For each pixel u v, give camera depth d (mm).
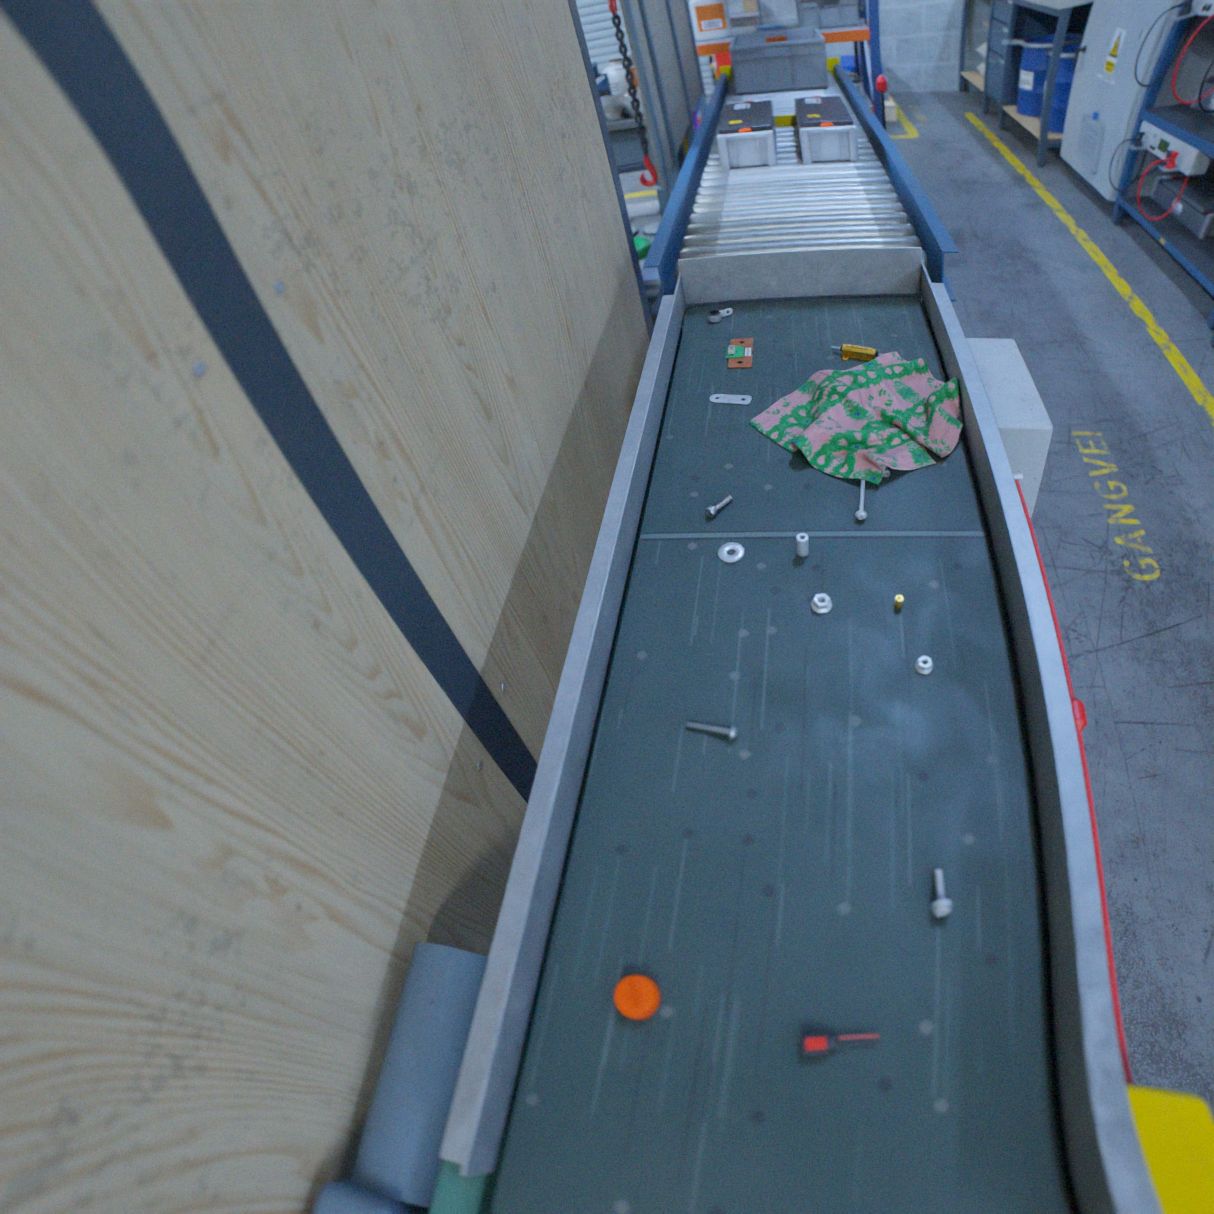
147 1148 342
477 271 801
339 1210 448
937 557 733
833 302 1121
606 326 1320
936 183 3486
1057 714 579
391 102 595
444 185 711
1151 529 1681
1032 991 446
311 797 533
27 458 300
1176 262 2550
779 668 690
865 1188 391
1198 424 1889
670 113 2216
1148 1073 954
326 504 554
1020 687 648
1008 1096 404
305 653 532
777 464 881
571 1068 491
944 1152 393
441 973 591
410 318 667
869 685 655
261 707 483
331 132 516
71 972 311
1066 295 2502
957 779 574
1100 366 2167
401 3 587
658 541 838
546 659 1031
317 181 509
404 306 655
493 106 813
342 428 573
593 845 614
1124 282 2505
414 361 678
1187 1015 989
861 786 593
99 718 348
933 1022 453
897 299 1095
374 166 583
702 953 532
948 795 567
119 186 333
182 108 366
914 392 917
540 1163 445
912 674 651
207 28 375
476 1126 424
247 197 436
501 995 535
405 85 614
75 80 300
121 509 364
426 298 693
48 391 309
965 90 4939
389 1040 570
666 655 731
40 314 298
